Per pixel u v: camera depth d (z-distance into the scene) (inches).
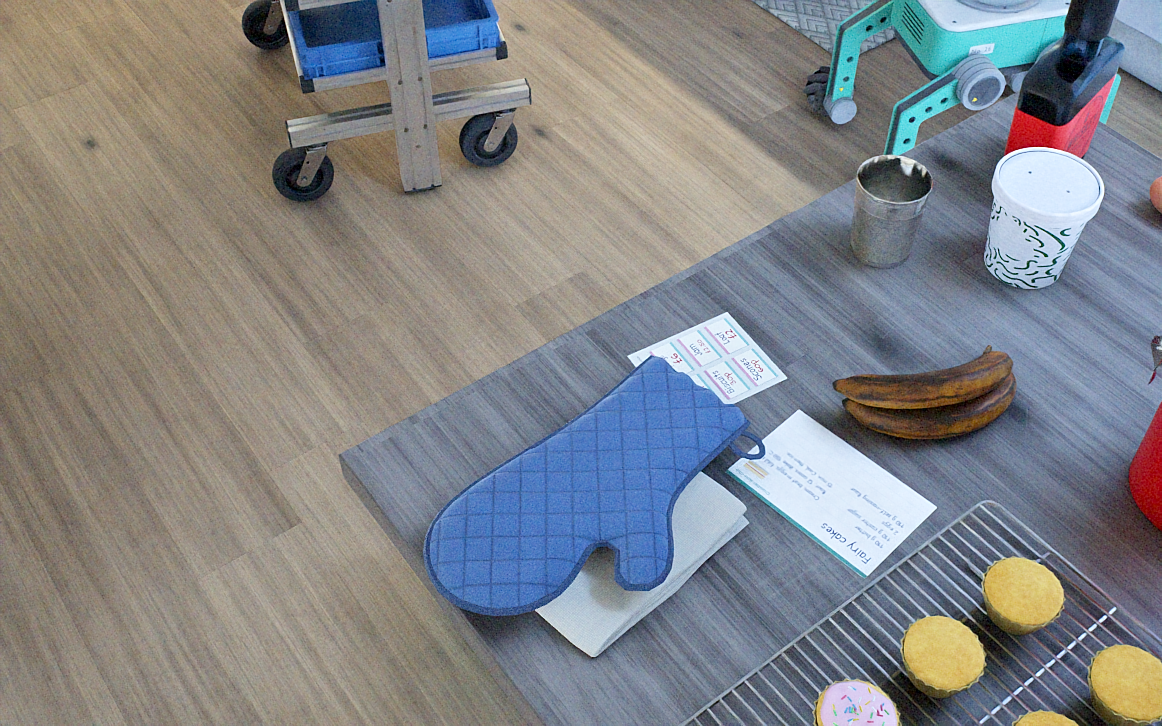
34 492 87.97
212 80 120.05
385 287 101.39
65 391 94.14
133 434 91.39
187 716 76.77
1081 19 48.46
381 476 43.94
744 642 39.59
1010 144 51.89
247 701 77.42
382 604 81.94
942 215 52.93
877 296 49.76
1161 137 113.96
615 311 49.24
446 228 106.06
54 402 93.43
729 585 40.98
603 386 46.67
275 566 83.89
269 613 81.52
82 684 78.20
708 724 37.77
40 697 77.63
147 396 93.79
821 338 48.26
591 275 102.25
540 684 38.65
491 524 40.45
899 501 43.15
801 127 115.05
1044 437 45.02
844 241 51.88
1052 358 47.55
